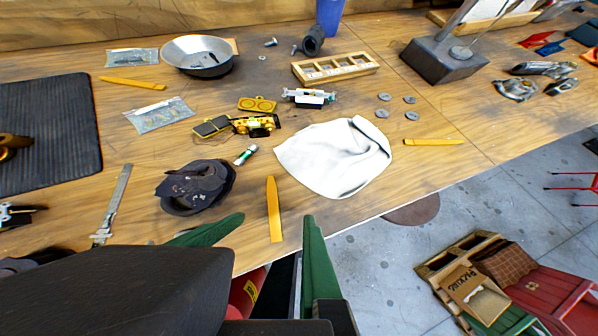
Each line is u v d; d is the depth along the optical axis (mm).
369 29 336
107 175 175
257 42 289
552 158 1341
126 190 170
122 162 182
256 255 156
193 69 209
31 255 134
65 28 231
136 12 239
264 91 243
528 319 645
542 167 1295
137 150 189
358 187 186
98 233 151
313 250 66
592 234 1097
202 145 198
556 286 706
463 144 232
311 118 229
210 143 200
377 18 357
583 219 1138
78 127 191
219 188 158
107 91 220
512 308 703
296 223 170
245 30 301
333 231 170
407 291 879
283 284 386
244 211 171
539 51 347
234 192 178
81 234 151
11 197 159
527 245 1032
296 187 186
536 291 721
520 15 357
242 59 268
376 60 296
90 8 221
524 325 631
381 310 836
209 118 211
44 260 130
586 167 1331
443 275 821
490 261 796
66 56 240
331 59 259
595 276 988
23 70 223
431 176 206
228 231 103
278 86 249
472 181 1191
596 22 356
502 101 277
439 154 221
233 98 232
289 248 160
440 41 268
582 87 313
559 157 1352
